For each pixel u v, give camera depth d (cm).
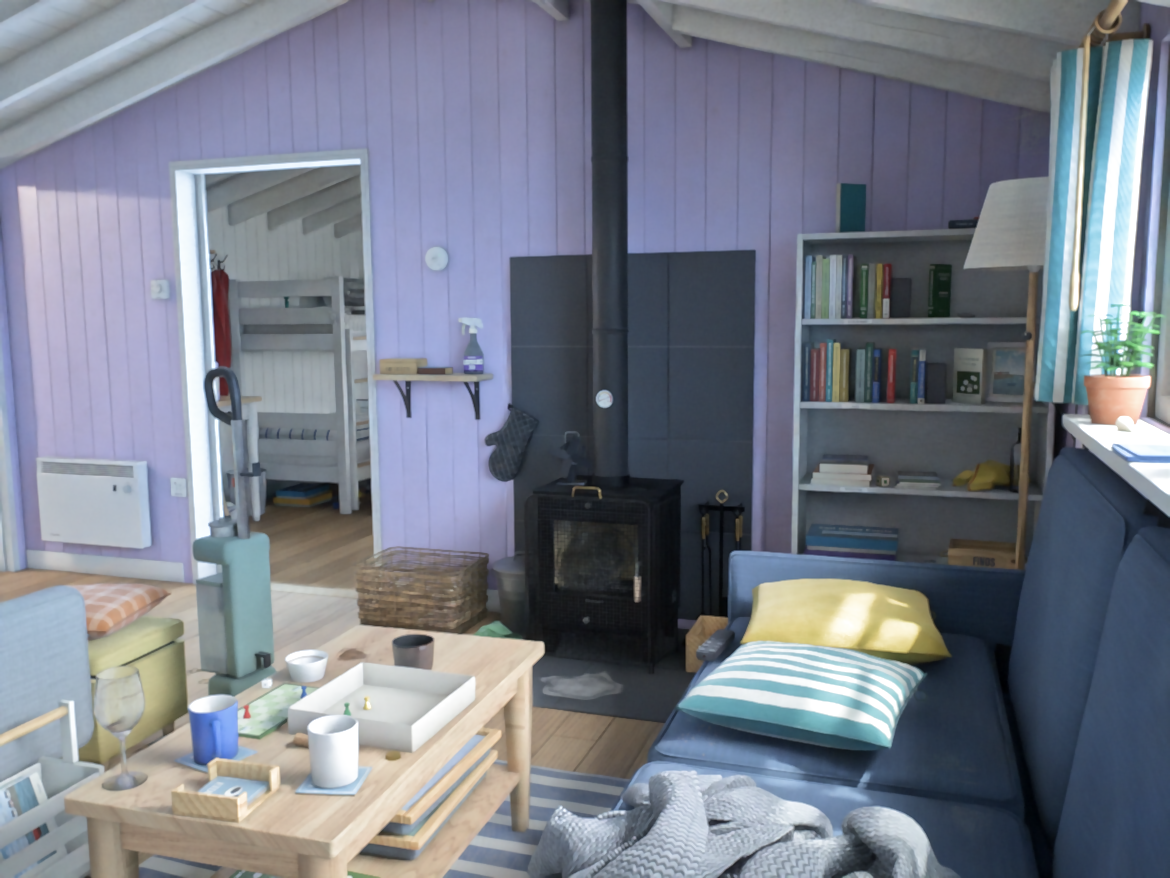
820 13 284.1
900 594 237.9
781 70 355.9
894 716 177.8
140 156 447.8
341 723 171.2
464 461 414.5
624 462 363.4
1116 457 158.9
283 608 426.0
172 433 460.6
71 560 488.1
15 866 198.0
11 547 489.0
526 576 353.8
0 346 478.9
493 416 407.9
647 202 377.0
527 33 384.0
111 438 472.3
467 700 200.0
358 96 410.0
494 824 243.4
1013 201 245.0
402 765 174.4
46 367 479.7
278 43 418.8
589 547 354.1
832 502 365.8
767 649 200.4
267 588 280.1
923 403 329.2
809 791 164.4
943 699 202.3
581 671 346.6
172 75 402.6
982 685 211.0
